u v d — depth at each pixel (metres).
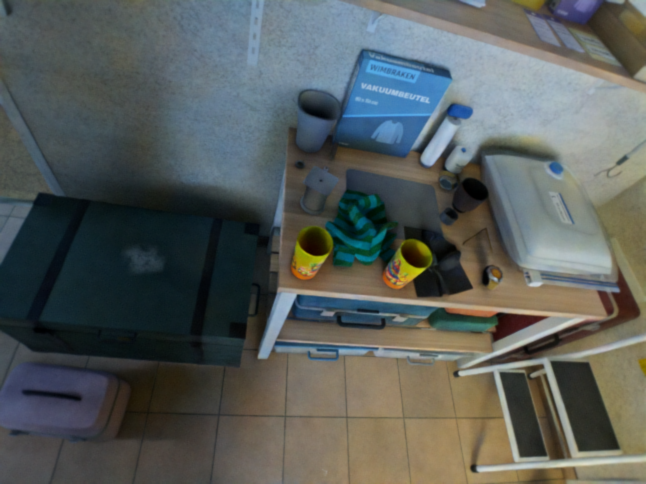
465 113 1.010
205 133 1.152
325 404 1.417
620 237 1.409
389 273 0.875
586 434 1.129
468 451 1.458
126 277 1.085
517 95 1.041
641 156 1.253
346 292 0.864
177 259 1.158
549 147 1.217
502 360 1.726
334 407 1.420
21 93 1.007
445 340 1.398
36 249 1.058
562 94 1.037
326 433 1.362
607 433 1.151
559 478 1.491
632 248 1.357
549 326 1.182
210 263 1.178
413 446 1.415
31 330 1.037
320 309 1.209
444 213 1.052
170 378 1.326
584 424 1.147
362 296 0.875
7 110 1.048
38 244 1.067
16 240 1.056
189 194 1.413
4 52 0.901
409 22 0.863
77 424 0.989
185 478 1.178
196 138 1.169
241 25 0.865
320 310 1.225
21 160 1.635
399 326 1.492
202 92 1.023
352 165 1.102
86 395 1.031
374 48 0.919
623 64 0.738
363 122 1.053
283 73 0.977
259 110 1.080
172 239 1.190
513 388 1.408
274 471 1.254
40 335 1.039
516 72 0.977
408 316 1.255
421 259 0.862
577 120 1.118
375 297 0.882
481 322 1.374
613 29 0.766
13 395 0.983
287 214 0.942
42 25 0.848
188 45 0.904
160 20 0.849
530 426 1.341
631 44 0.723
